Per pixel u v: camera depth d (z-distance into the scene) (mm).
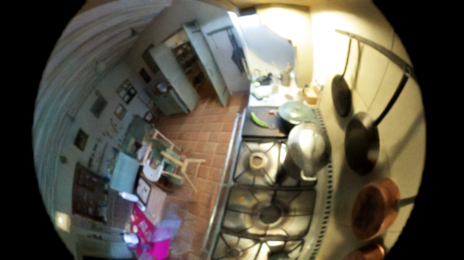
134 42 1039
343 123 315
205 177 1651
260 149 713
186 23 832
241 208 544
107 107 1415
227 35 1254
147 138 1517
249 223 473
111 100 1510
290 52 765
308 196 435
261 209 496
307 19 216
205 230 1138
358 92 147
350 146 215
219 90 2082
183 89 2329
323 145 328
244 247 373
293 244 283
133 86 2200
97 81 741
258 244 366
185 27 854
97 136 1147
